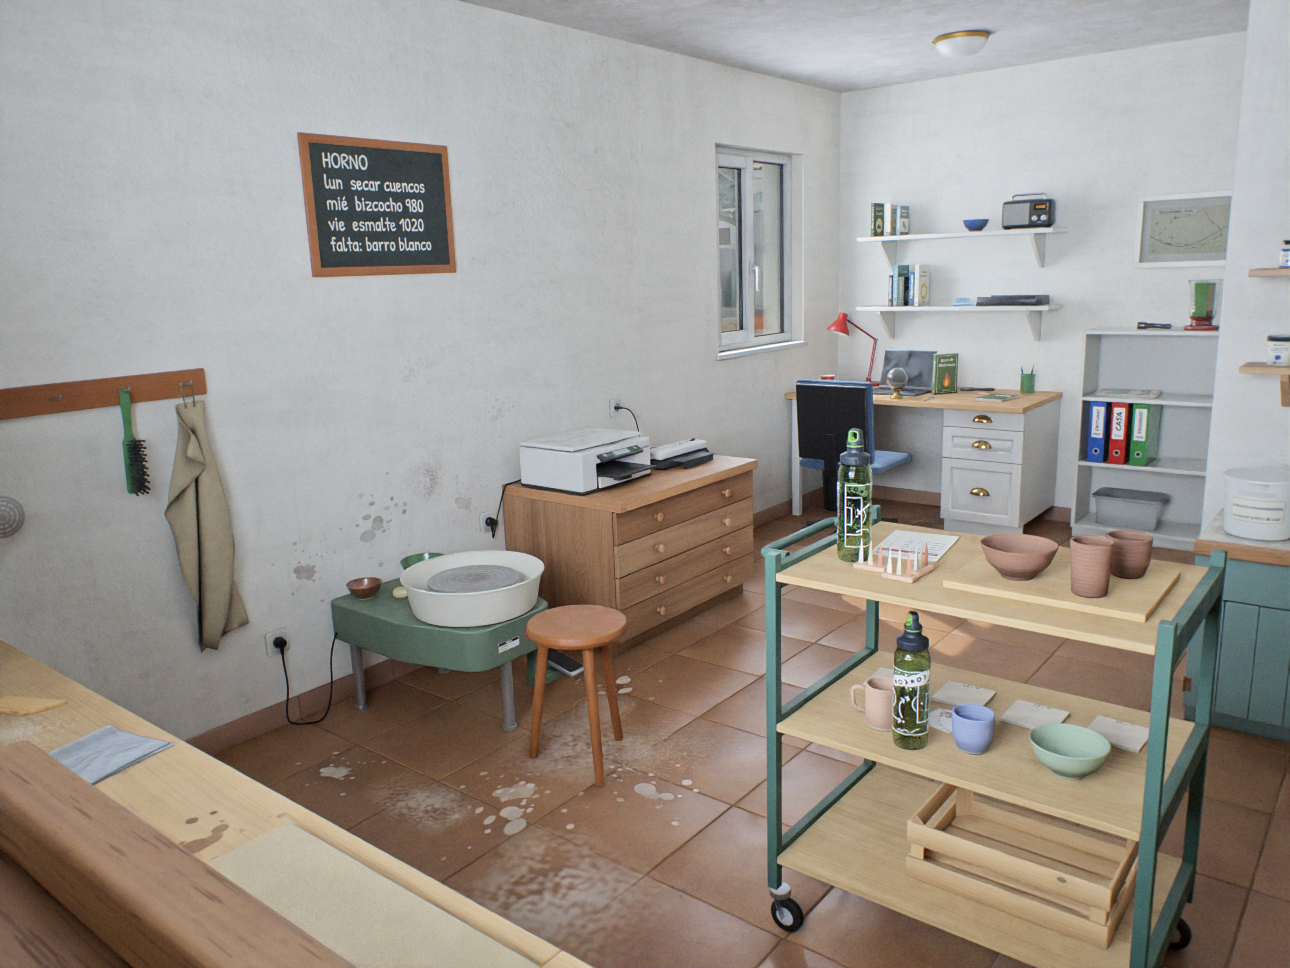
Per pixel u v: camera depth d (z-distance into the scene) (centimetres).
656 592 391.2
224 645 316.0
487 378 392.1
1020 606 179.3
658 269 470.3
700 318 501.6
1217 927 219.2
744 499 435.5
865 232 595.9
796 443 579.9
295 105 314.9
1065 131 515.7
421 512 373.2
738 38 437.1
